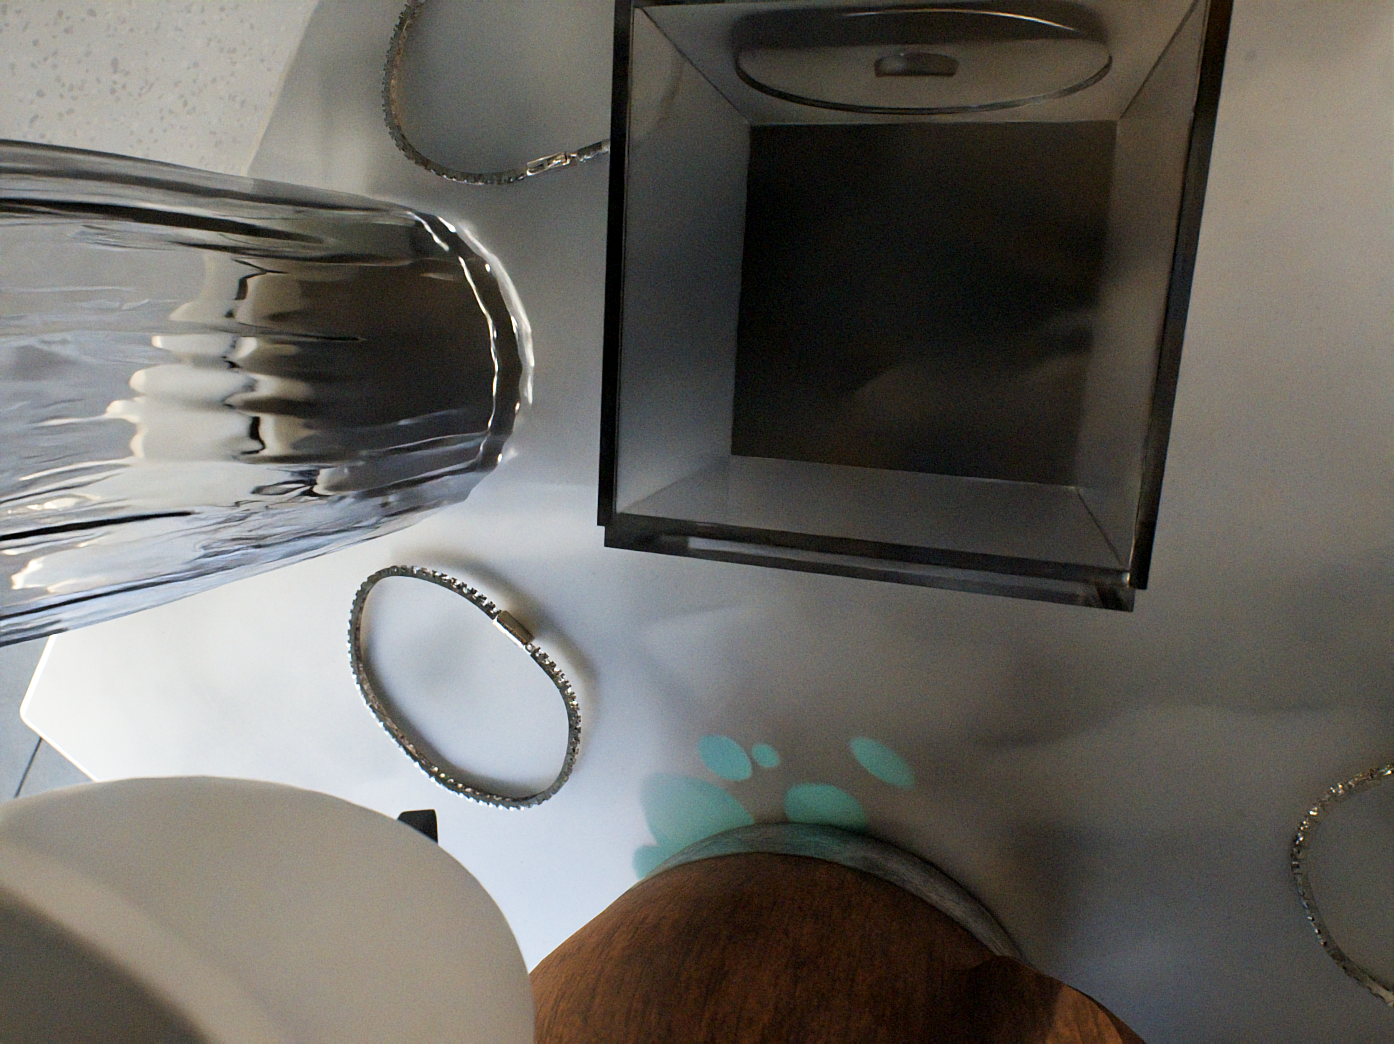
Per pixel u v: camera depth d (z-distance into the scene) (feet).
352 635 0.829
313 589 0.845
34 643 4.917
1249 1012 0.667
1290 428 0.600
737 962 0.518
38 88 1.371
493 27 0.711
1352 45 0.558
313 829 0.274
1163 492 0.628
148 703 0.926
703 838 0.769
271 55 1.701
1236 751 0.641
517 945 0.303
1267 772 0.638
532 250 0.731
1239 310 0.598
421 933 0.253
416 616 0.818
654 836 0.785
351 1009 0.207
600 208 0.709
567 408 0.744
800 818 0.742
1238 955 0.663
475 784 0.829
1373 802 0.622
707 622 0.739
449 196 0.744
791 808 0.742
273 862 0.247
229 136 1.730
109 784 0.289
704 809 0.765
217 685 0.897
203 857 0.240
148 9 1.445
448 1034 0.227
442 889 0.281
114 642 0.926
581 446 0.746
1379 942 0.635
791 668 0.725
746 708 0.742
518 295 0.740
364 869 0.264
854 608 0.703
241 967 0.200
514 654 0.795
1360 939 0.638
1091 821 0.678
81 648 0.940
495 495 0.776
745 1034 0.477
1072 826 0.682
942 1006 0.516
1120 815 0.671
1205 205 0.594
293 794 0.297
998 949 0.645
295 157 0.778
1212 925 0.665
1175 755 0.653
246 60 1.660
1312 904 0.635
